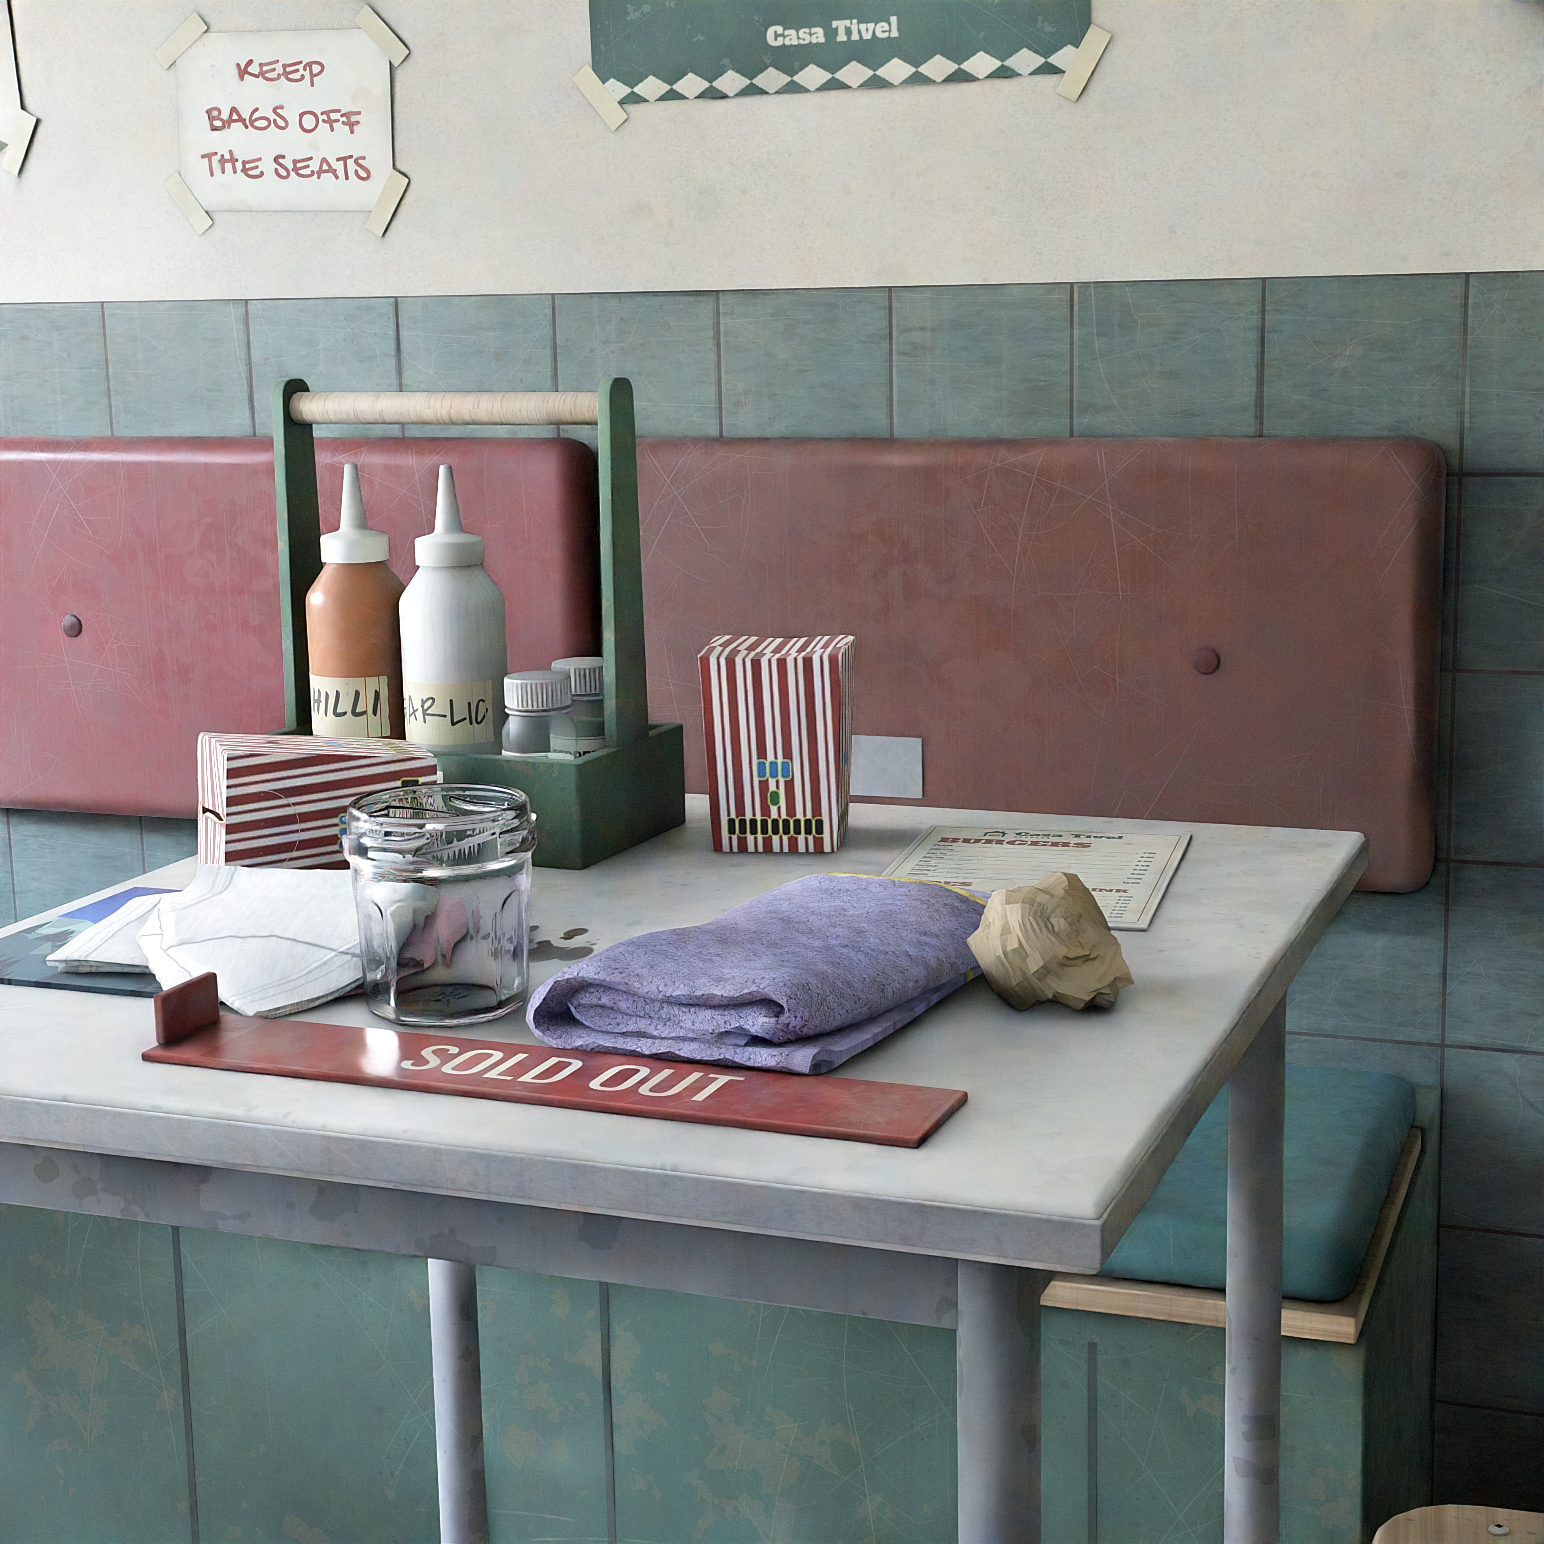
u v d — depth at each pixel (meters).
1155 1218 1.612
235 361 2.262
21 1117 1.016
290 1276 1.866
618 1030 1.032
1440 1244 2.031
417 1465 1.858
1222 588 1.937
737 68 2.047
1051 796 2.016
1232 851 1.379
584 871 1.365
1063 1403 1.669
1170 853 1.365
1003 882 1.308
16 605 2.327
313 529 1.485
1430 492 1.875
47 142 2.286
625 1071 1.003
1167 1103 0.965
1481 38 1.851
